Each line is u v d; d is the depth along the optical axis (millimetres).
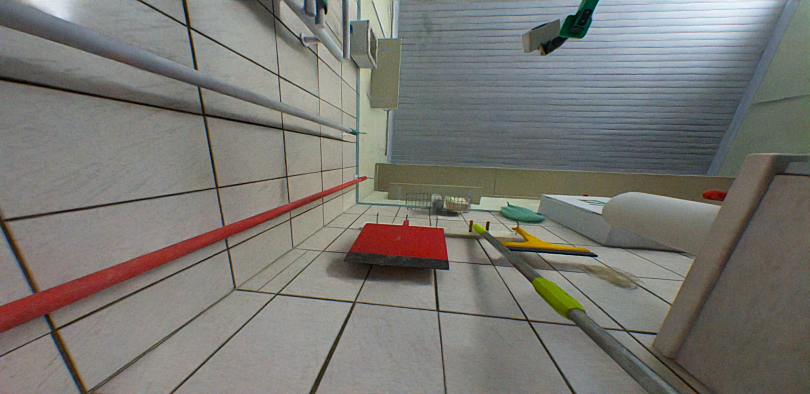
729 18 1626
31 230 207
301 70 611
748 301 256
